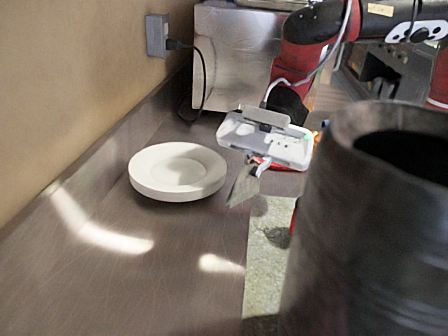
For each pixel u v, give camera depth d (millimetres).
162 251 565
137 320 450
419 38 562
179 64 1269
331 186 232
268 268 548
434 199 181
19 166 444
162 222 631
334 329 261
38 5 442
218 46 988
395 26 552
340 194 223
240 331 448
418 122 309
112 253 552
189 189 665
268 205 703
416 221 187
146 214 648
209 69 1027
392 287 211
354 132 287
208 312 470
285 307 335
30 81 445
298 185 789
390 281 210
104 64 652
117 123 736
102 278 506
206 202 699
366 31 555
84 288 487
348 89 4894
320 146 258
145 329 439
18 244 430
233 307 480
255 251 580
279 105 634
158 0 928
